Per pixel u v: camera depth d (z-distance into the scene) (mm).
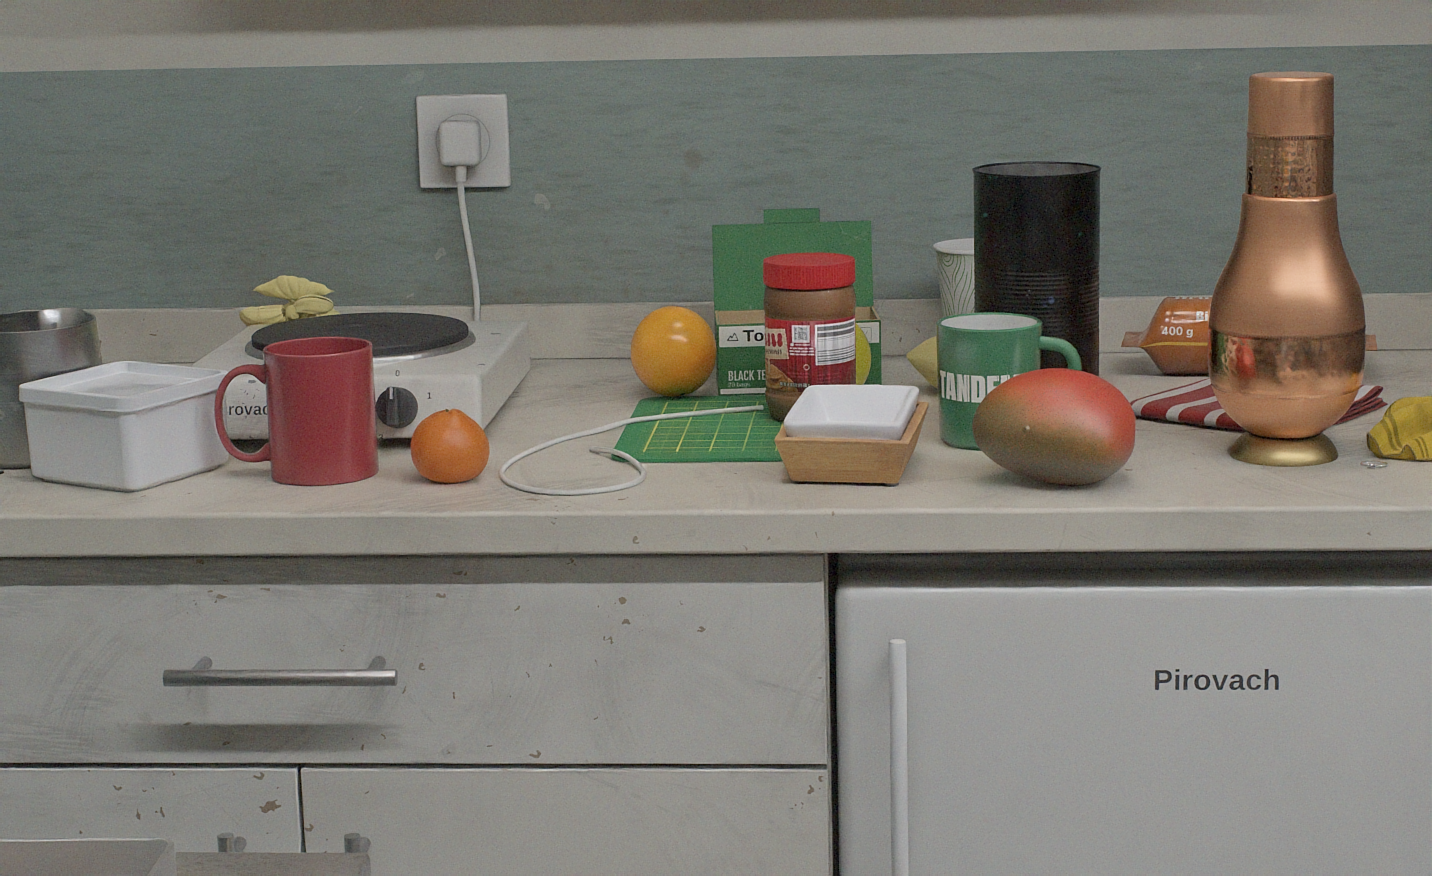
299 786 1914
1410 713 1834
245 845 1916
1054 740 1857
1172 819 1863
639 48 2358
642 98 2367
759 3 2342
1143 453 1963
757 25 2346
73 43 2395
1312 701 1837
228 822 1917
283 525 1845
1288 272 1873
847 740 1870
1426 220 2338
